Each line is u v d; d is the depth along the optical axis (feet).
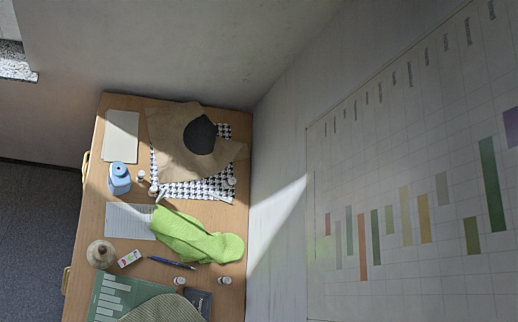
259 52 3.156
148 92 4.014
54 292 6.325
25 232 6.611
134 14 2.967
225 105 4.019
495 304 1.307
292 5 2.648
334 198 2.310
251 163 3.796
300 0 2.597
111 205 3.652
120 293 3.371
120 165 3.452
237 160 3.786
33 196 6.798
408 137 1.803
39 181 6.879
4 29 3.812
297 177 2.830
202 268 3.489
